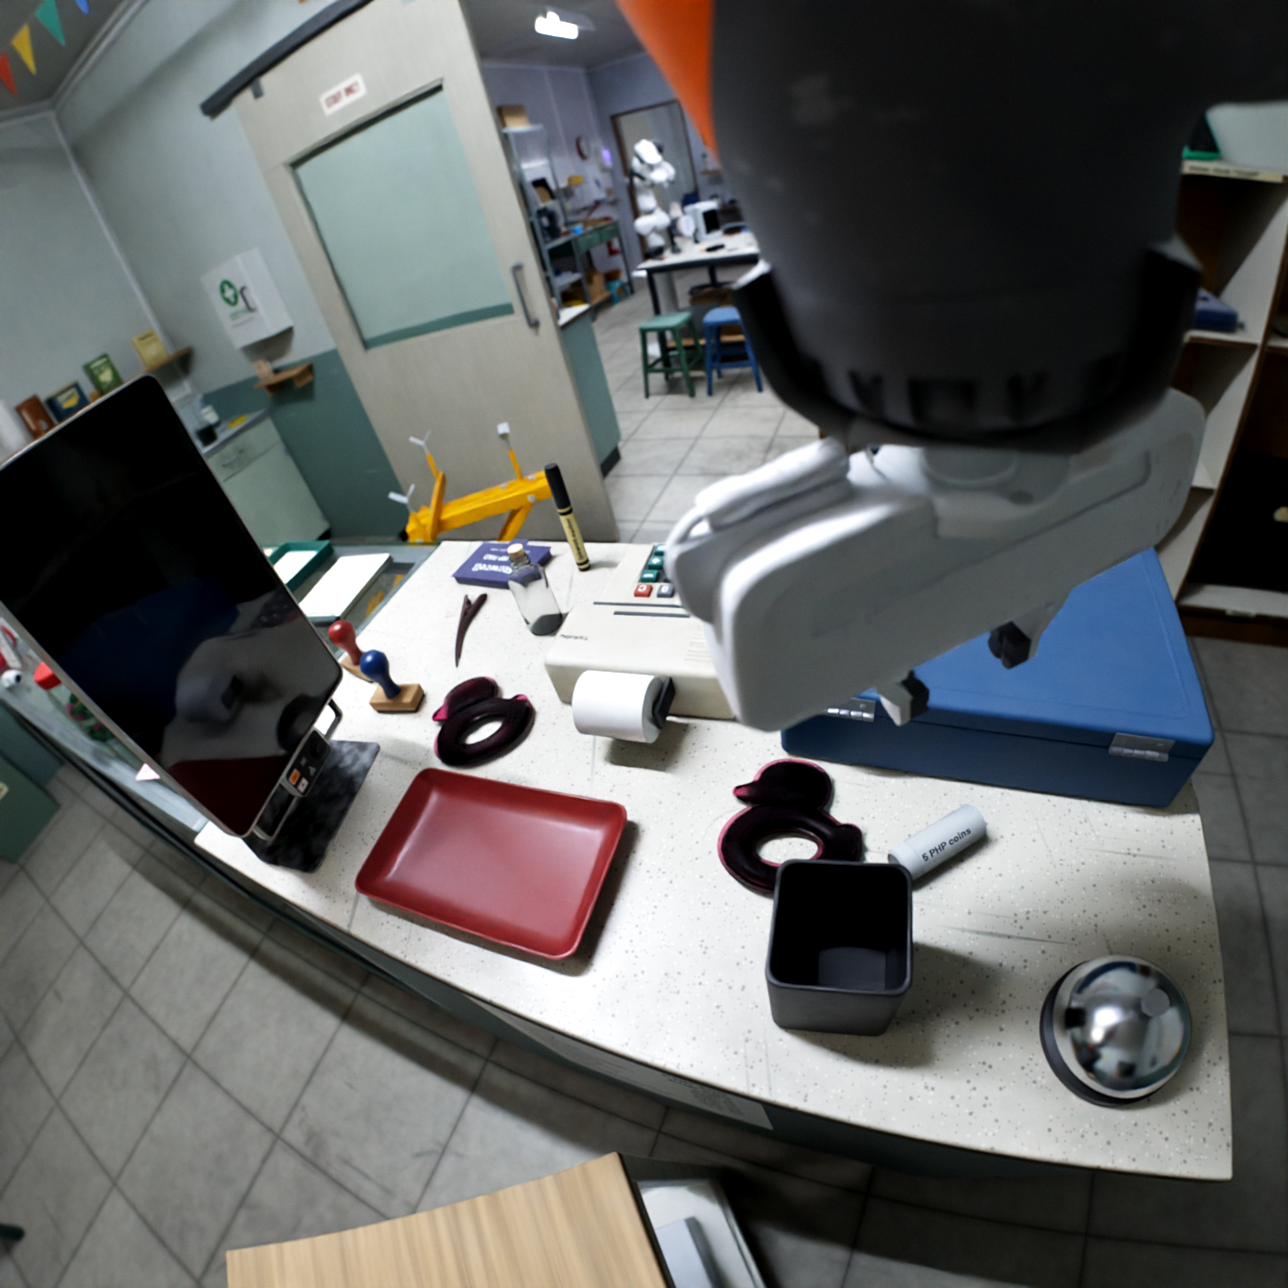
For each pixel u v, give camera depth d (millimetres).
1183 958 280
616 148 6066
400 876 457
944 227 90
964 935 337
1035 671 369
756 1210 853
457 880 445
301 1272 343
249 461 2634
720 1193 797
